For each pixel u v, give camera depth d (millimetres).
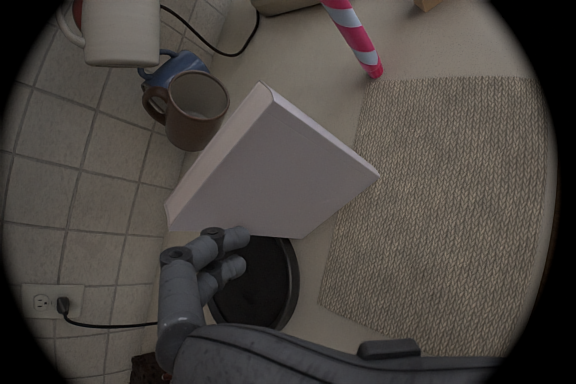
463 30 248
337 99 339
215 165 165
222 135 167
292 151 182
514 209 197
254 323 335
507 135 209
